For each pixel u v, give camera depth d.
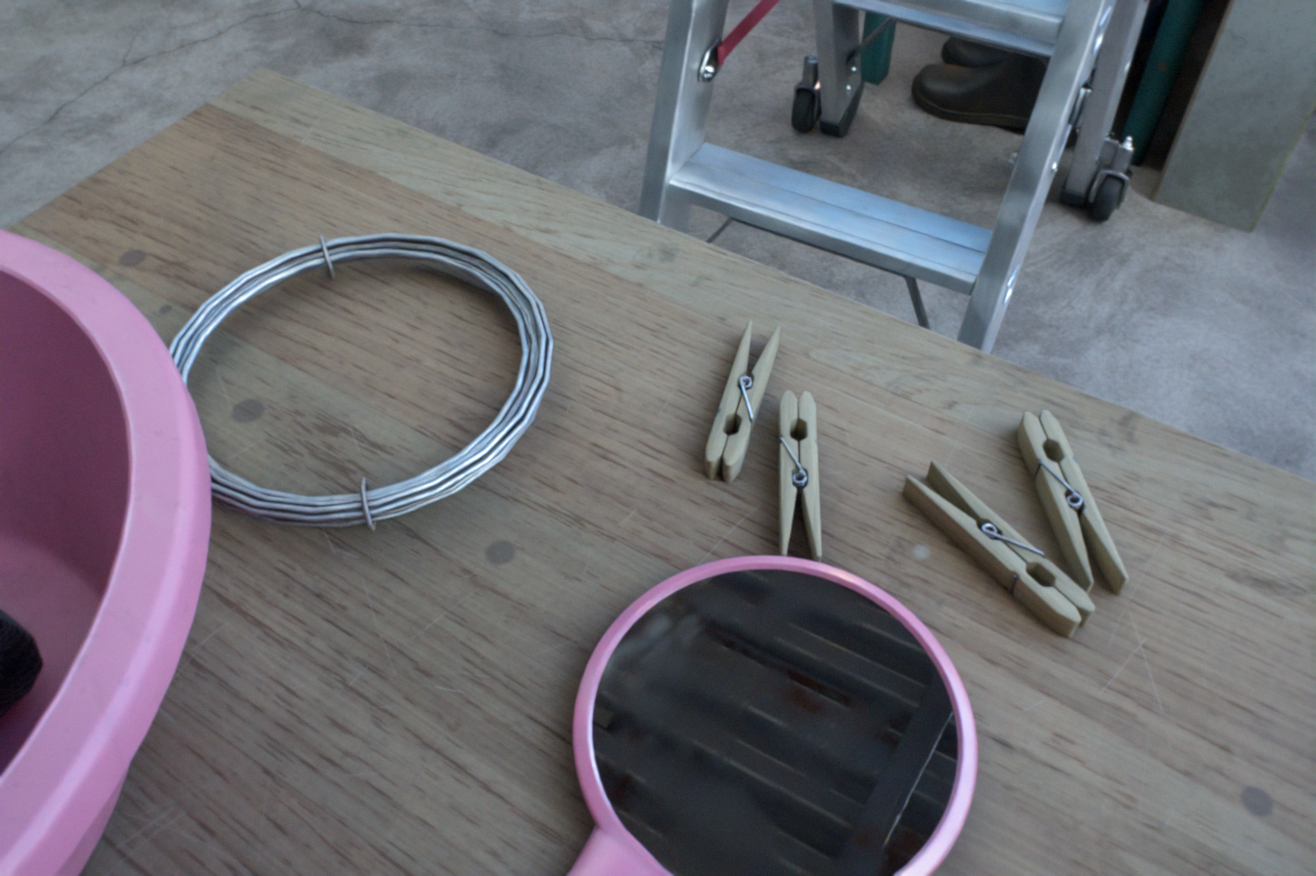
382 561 0.364
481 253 0.444
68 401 0.319
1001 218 1.083
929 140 1.778
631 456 0.391
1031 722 0.322
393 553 0.366
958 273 1.136
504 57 1.966
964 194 1.686
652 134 1.224
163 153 0.516
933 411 0.402
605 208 0.482
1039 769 0.313
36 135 1.840
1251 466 0.382
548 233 0.472
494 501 0.379
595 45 1.986
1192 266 1.569
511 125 1.830
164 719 0.329
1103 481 0.379
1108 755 0.315
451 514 0.376
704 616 0.336
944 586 0.353
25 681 0.312
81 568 0.357
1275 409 1.391
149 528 0.250
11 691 0.309
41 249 0.315
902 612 0.333
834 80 1.656
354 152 0.513
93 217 0.486
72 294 0.302
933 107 1.809
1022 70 1.715
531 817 0.307
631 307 0.441
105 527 0.331
